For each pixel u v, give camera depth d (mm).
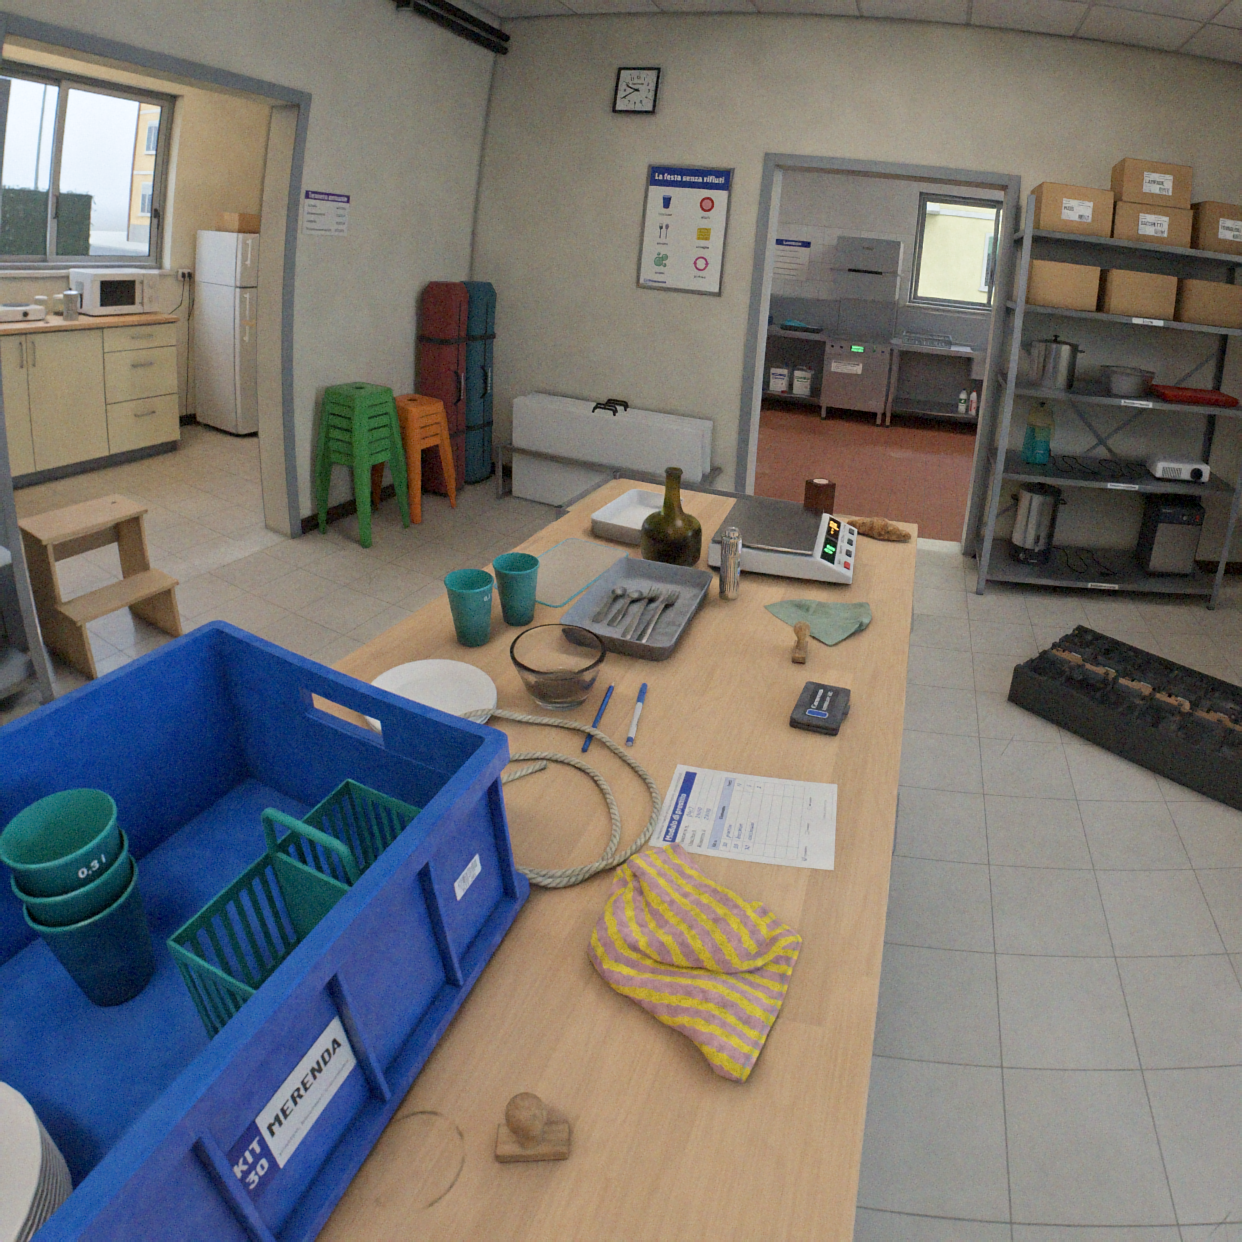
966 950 1235
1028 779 1895
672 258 3871
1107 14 3157
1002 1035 1003
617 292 3932
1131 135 3563
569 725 793
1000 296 3685
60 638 1364
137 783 393
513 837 587
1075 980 1137
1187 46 3368
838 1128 334
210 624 514
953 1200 670
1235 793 1703
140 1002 270
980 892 1422
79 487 2427
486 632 950
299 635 1969
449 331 3519
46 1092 193
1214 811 1695
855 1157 312
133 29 1633
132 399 2886
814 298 7649
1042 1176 705
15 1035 211
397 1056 304
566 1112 314
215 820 455
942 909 1363
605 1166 282
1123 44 3532
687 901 522
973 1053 961
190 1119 151
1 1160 137
